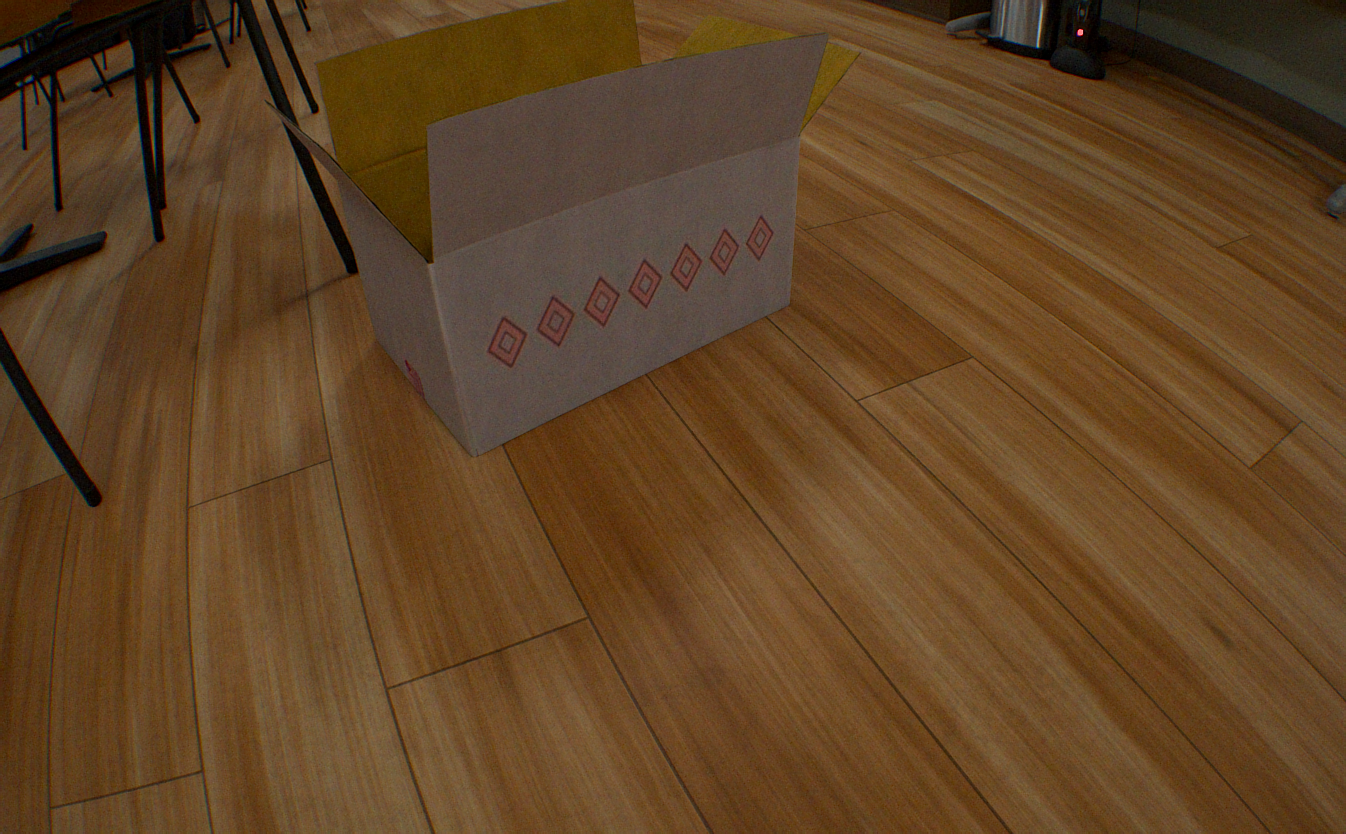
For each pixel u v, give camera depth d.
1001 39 1.893
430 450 0.666
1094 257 0.941
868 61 1.698
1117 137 1.366
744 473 0.641
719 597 0.544
